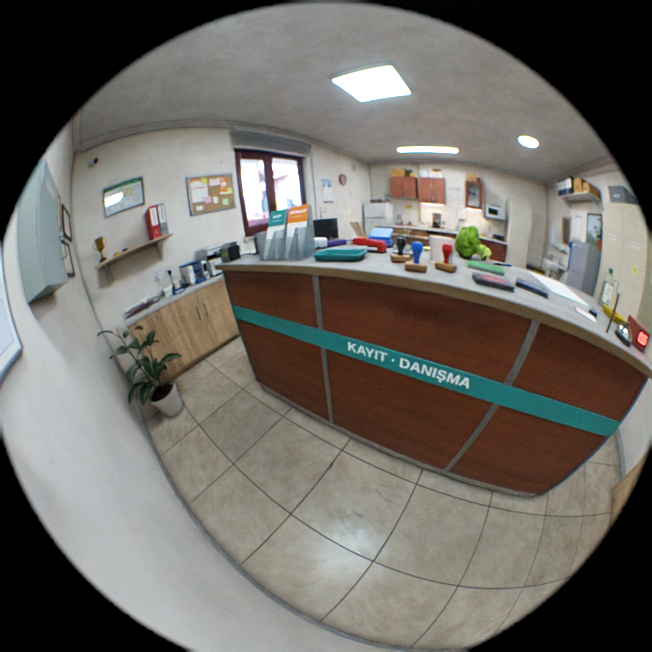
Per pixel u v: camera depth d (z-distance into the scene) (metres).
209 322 1.810
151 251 1.442
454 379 0.546
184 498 0.751
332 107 1.421
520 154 1.341
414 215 4.294
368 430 0.943
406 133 2.065
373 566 0.503
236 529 0.659
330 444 1.095
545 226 2.360
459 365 0.521
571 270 1.156
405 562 0.491
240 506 0.771
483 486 0.690
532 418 0.414
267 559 0.542
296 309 0.807
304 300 0.757
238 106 1.074
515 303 0.332
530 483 0.475
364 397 0.835
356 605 0.333
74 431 0.236
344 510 0.763
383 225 4.284
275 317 0.909
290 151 2.225
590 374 0.235
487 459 0.590
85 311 0.813
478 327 0.440
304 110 1.455
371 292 0.583
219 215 1.933
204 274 1.711
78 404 0.335
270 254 0.795
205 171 1.540
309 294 0.728
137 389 1.007
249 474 0.936
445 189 3.493
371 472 0.923
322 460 1.009
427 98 0.956
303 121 1.762
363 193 4.293
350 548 0.595
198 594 0.151
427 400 0.650
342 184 3.513
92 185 0.578
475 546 0.445
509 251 2.992
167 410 1.192
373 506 0.764
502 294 0.361
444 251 0.481
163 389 1.203
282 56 0.426
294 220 0.711
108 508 0.178
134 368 0.953
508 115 0.606
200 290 1.643
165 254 1.583
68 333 0.435
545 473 0.410
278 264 0.702
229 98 0.872
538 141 0.699
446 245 0.469
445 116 1.240
